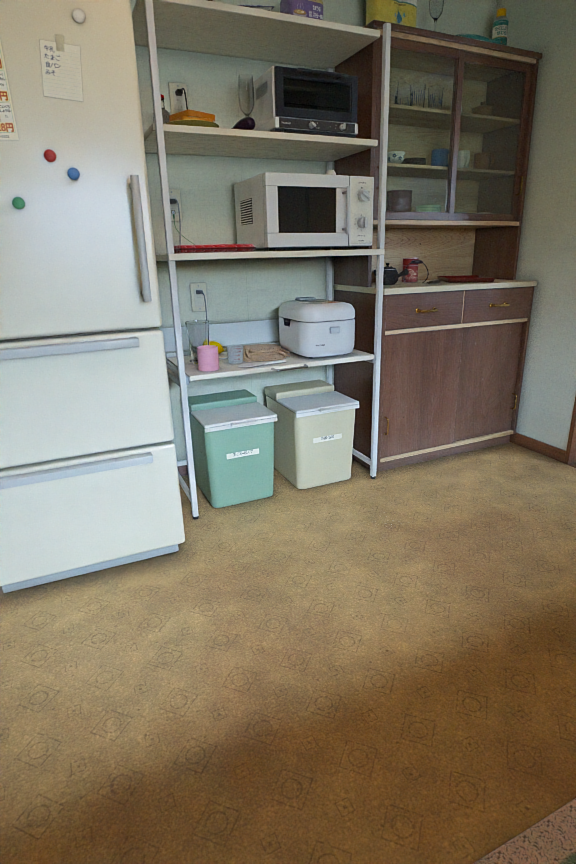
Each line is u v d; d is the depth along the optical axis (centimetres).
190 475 195.9
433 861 85.9
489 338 245.5
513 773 100.4
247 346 218.3
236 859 87.0
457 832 90.2
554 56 216.7
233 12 160.8
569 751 104.4
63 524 155.2
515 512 201.6
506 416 266.7
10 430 141.1
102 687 123.6
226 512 207.5
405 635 138.4
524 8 225.3
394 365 224.5
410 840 89.2
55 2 116.9
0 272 128.9
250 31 175.2
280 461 239.5
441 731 110.0
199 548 182.4
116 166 132.6
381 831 90.8
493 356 250.1
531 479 230.0
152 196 202.1
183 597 156.2
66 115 124.7
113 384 149.0
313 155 210.5
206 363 189.3
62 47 120.0
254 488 214.8
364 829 91.2
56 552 156.9
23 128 121.9
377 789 98.3
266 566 170.9
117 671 128.4
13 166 123.4
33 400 141.3
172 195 204.3
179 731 111.6
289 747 107.4
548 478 230.5
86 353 143.4
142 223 134.1
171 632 141.6
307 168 224.4
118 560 171.1
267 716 114.9
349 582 161.5
